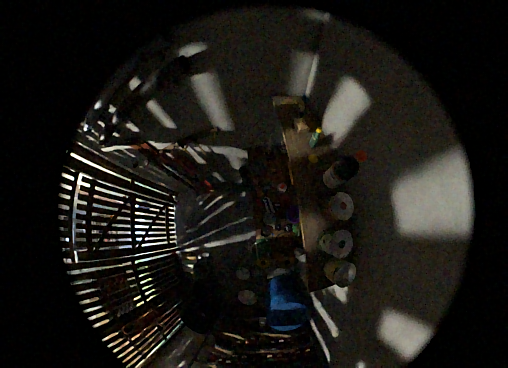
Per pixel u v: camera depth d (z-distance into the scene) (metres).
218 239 1.952
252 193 1.163
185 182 1.545
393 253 0.221
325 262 0.448
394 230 0.226
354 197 0.430
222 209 2.015
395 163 0.189
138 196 1.076
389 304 0.173
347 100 0.269
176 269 1.671
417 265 0.115
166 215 1.717
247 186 2.061
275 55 0.258
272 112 0.759
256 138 1.084
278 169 1.193
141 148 0.628
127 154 0.572
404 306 0.105
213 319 1.322
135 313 0.447
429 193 0.090
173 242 1.826
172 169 1.148
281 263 1.619
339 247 0.345
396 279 0.184
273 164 1.200
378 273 0.277
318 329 0.767
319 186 0.488
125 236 0.774
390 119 0.141
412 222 0.155
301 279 1.524
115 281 0.399
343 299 0.487
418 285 0.088
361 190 0.378
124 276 0.574
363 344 0.184
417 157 0.105
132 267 0.748
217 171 1.642
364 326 0.247
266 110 0.733
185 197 2.049
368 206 0.349
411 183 0.147
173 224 1.917
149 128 0.500
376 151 0.252
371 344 0.141
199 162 1.295
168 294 1.227
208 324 1.131
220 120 0.755
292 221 1.082
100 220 0.383
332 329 0.518
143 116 0.358
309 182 0.490
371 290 0.292
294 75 0.407
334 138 0.469
